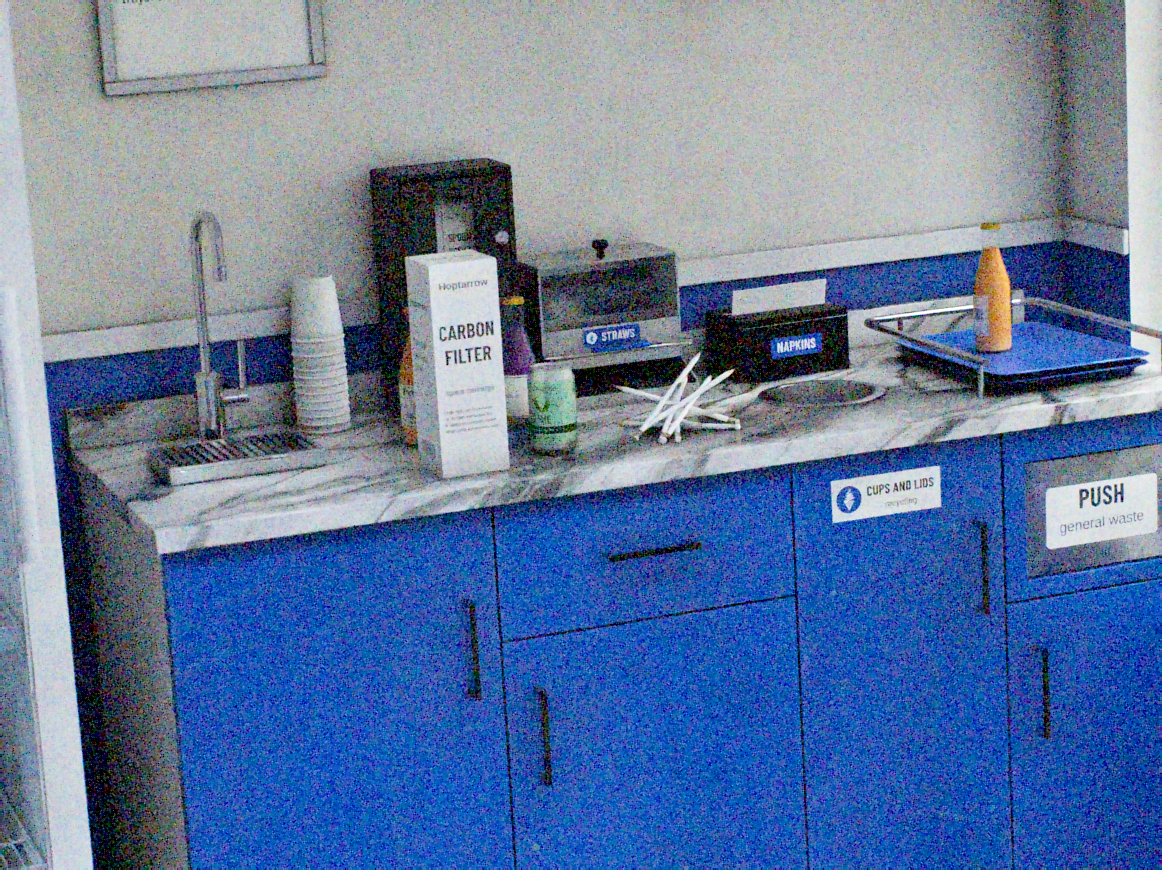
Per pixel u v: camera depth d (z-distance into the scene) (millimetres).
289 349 4358
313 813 3903
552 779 4019
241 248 4304
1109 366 4311
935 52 4648
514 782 4000
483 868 4006
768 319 4439
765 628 4094
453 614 3923
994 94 4699
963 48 4665
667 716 4065
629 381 4419
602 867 4071
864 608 4145
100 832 4389
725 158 4553
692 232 4556
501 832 4006
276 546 3817
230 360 4329
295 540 3824
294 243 4331
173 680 3808
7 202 3537
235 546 3797
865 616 4148
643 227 4525
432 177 4241
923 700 4206
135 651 4026
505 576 3940
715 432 4117
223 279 4021
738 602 4072
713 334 4521
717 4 4501
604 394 4323
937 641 4197
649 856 4094
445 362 3902
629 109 4481
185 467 3982
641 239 4527
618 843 4073
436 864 3980
